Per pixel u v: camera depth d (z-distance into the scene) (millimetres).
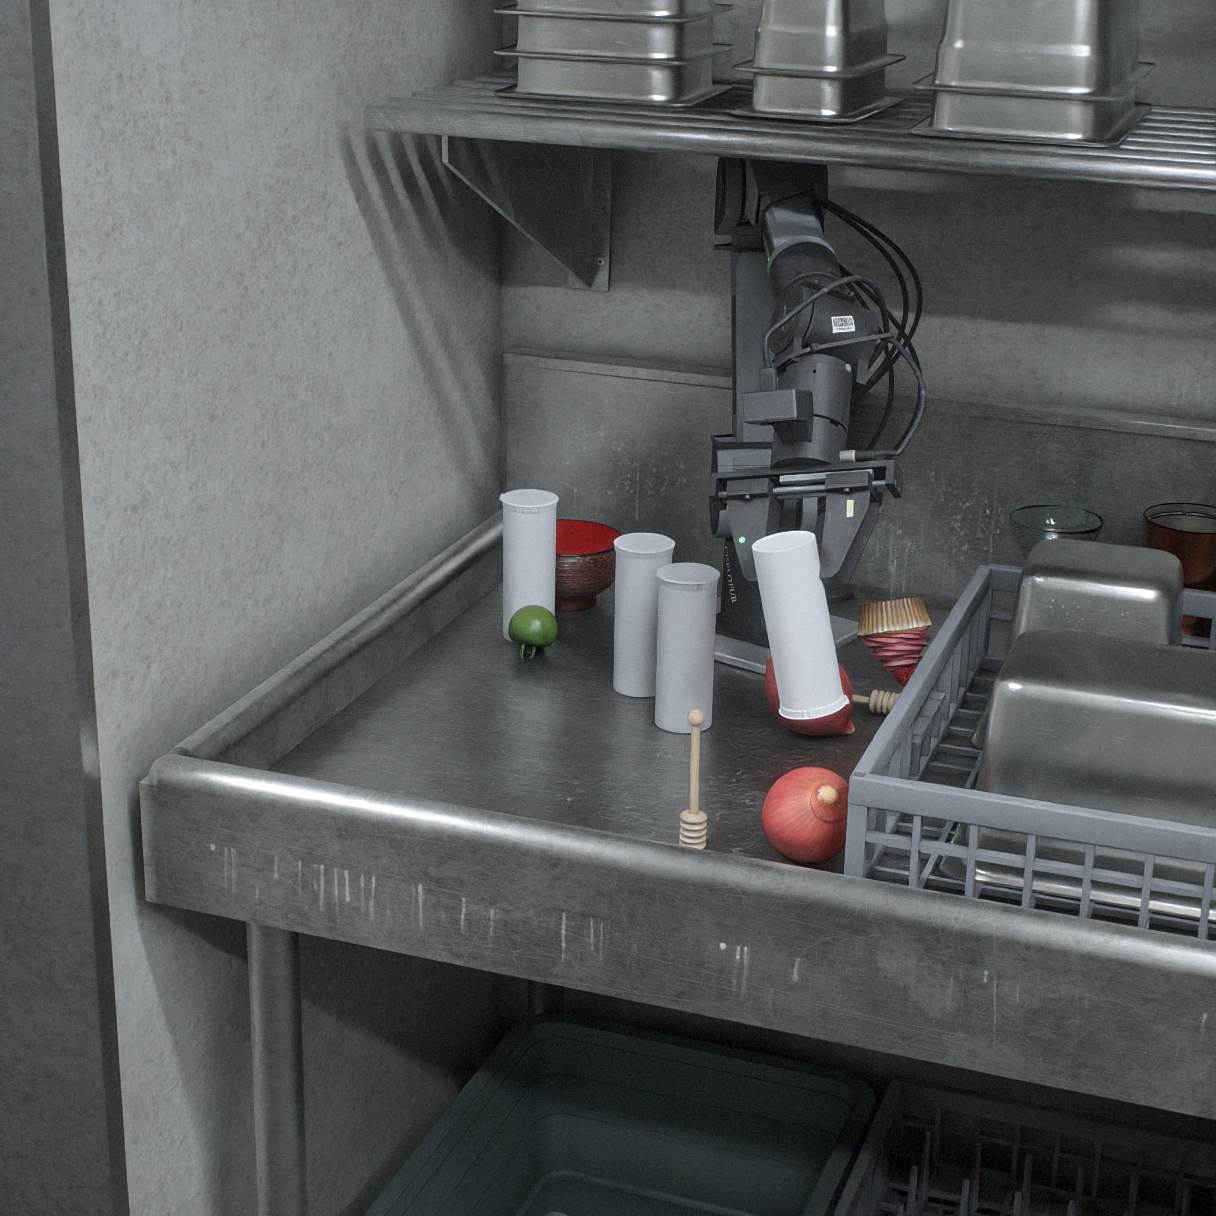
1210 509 1997
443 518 2180
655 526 2243
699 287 2165
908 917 1475
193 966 1817
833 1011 1518
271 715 1778
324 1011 2075
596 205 2170
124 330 1584
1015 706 1575
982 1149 2370
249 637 1829
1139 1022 1440
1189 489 2042
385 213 1961
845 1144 2152
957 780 1790
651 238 2166
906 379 2123
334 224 1871
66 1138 1725
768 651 2024
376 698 1927
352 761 1802
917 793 1539
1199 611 1930
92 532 1581
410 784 1762
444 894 1598
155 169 1593
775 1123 2295
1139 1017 1439
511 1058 2295
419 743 1838
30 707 1598
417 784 1763
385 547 2060
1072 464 2073
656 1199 2355
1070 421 2048
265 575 1841
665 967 1553
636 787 1765
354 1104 2173
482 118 1782
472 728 1869
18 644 1583
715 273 2155
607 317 2209
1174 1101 1450
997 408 2068
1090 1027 1454
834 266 1795
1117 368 2049
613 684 1958
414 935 1620
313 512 1909
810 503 2010
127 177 1560
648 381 2194
